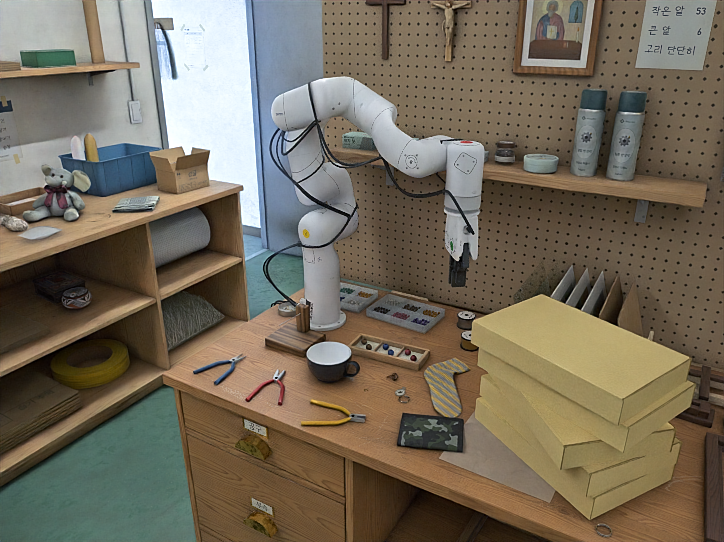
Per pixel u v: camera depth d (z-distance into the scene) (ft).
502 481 3.423
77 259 9.389
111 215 8.181
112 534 6.555
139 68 10.428
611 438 2.986
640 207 4.429
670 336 4.643
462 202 3.928
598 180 4.193
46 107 9.106
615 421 2.904
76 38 9.302
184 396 4.511
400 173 5.382
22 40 8.589
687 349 4.609
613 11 4.096
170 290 8.929
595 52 4.206
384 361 4.632
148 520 6.746
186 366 4.573
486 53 4.634
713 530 3.014
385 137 3.952
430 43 4.835
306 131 4.249
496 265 5.203
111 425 8.349
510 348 3.387
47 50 8.405
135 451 7.842
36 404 7.857
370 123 4.146
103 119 10.010
